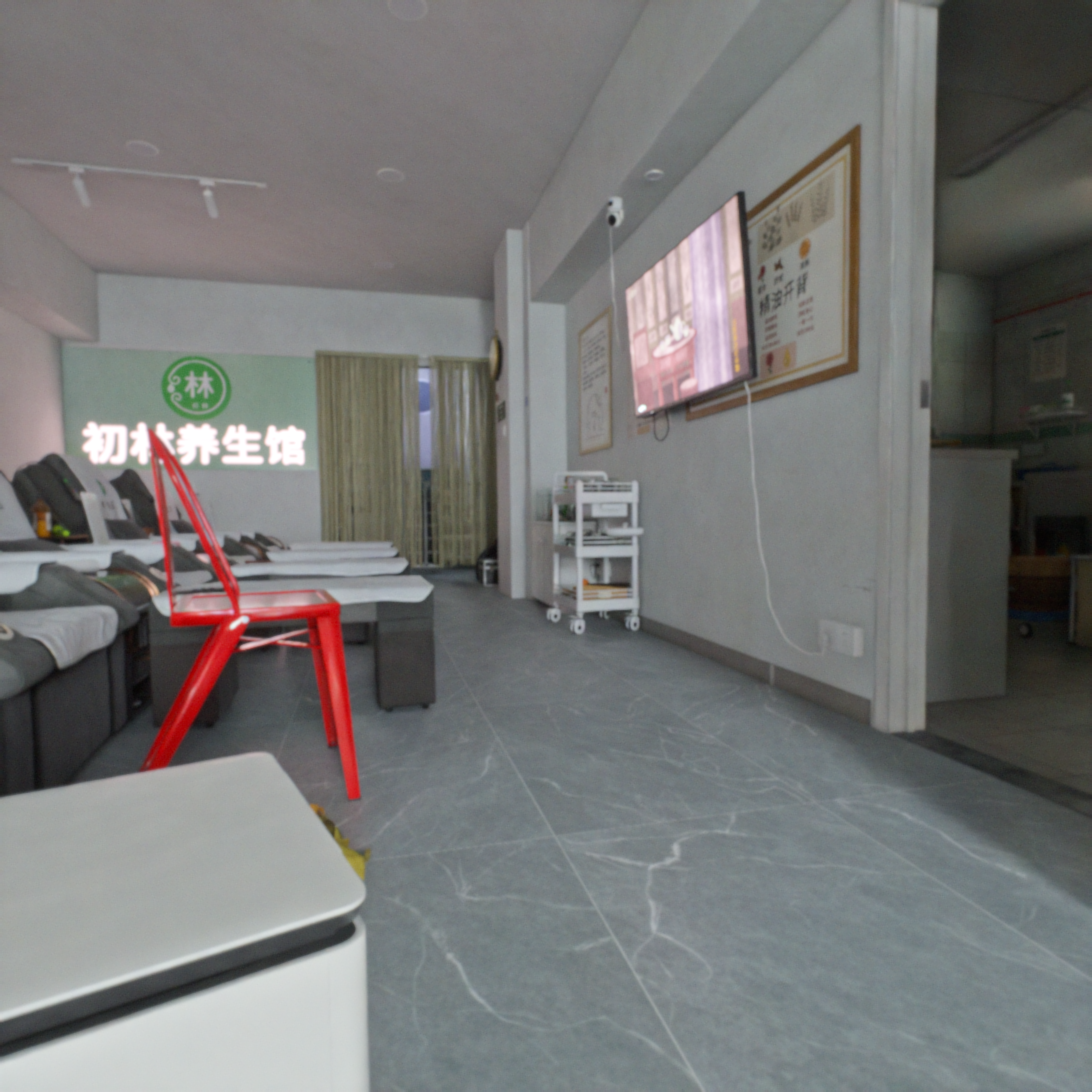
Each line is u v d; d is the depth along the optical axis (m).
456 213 5.000
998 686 2.450
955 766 1.781
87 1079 0.275
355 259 5.878
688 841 1.391
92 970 0.284
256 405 6.505
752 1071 0.818
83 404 6.150
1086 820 1.466
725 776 1.730
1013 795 1.598
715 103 2.664
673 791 1.641
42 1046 0.269
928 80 1.980
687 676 2.786
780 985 0.966
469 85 3.508
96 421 6.182
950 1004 0.926
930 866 1.284
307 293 6.584
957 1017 0.902
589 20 3.054
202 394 6.386
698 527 3.202
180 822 0.421
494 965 1.015
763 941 1.065
